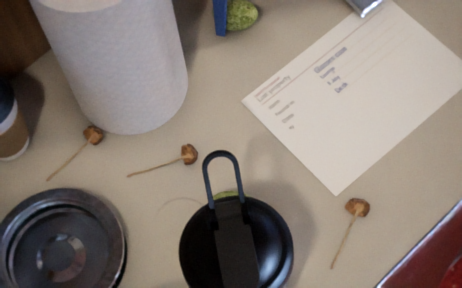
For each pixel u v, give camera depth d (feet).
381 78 3.007
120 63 2.550
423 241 2.750
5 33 2.895
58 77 3.094
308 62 3.054
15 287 2.751
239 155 2.914
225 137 2.947
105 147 2.960
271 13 3.155
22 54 3.040
